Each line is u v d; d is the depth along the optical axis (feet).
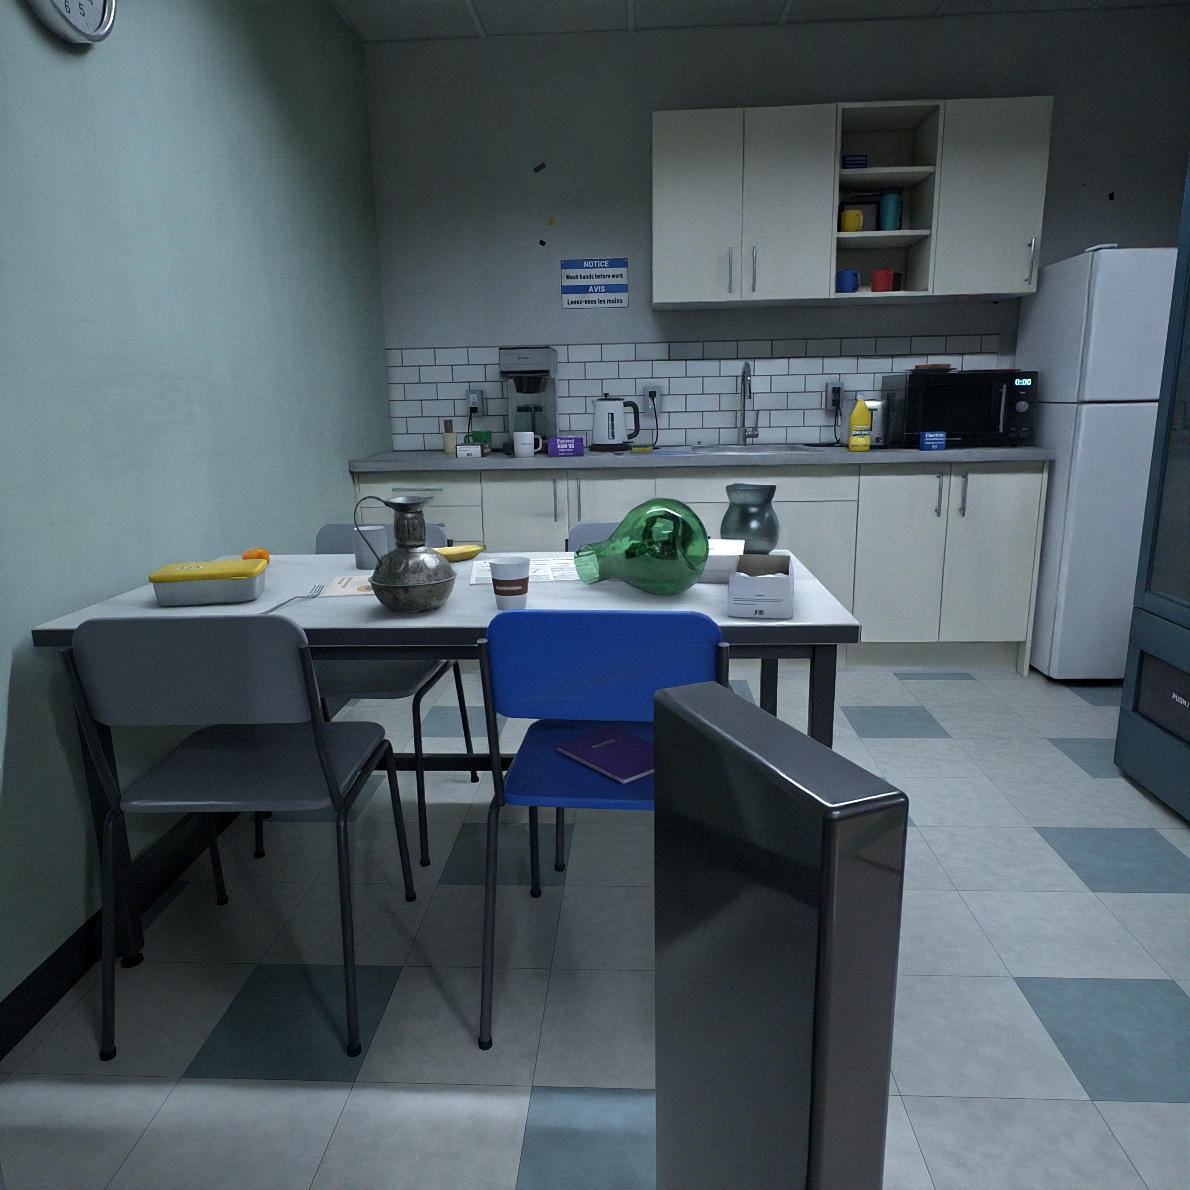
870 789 1.386
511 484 11.091
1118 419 10.043
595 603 5.467
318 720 4.696
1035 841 7.188
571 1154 4.299
